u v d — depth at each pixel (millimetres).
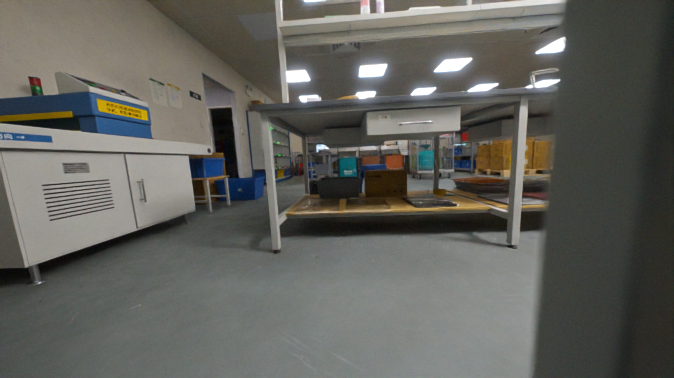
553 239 96
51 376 536
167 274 1022
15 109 1195
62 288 941
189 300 815
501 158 4501
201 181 2816
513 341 575
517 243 1120
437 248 1171
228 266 1074
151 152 1513
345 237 1401
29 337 667
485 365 513
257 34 3188
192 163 2280
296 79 4995
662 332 71
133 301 825
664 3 61
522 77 5574
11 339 663
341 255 1139
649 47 64
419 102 1056
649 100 64
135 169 1415
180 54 2933
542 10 1368
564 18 88
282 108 1079
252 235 1524
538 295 106
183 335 647
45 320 741
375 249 1195
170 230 1737
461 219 1673
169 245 1403
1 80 1392
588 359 84
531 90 992
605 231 77
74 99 1169
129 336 653
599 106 77
